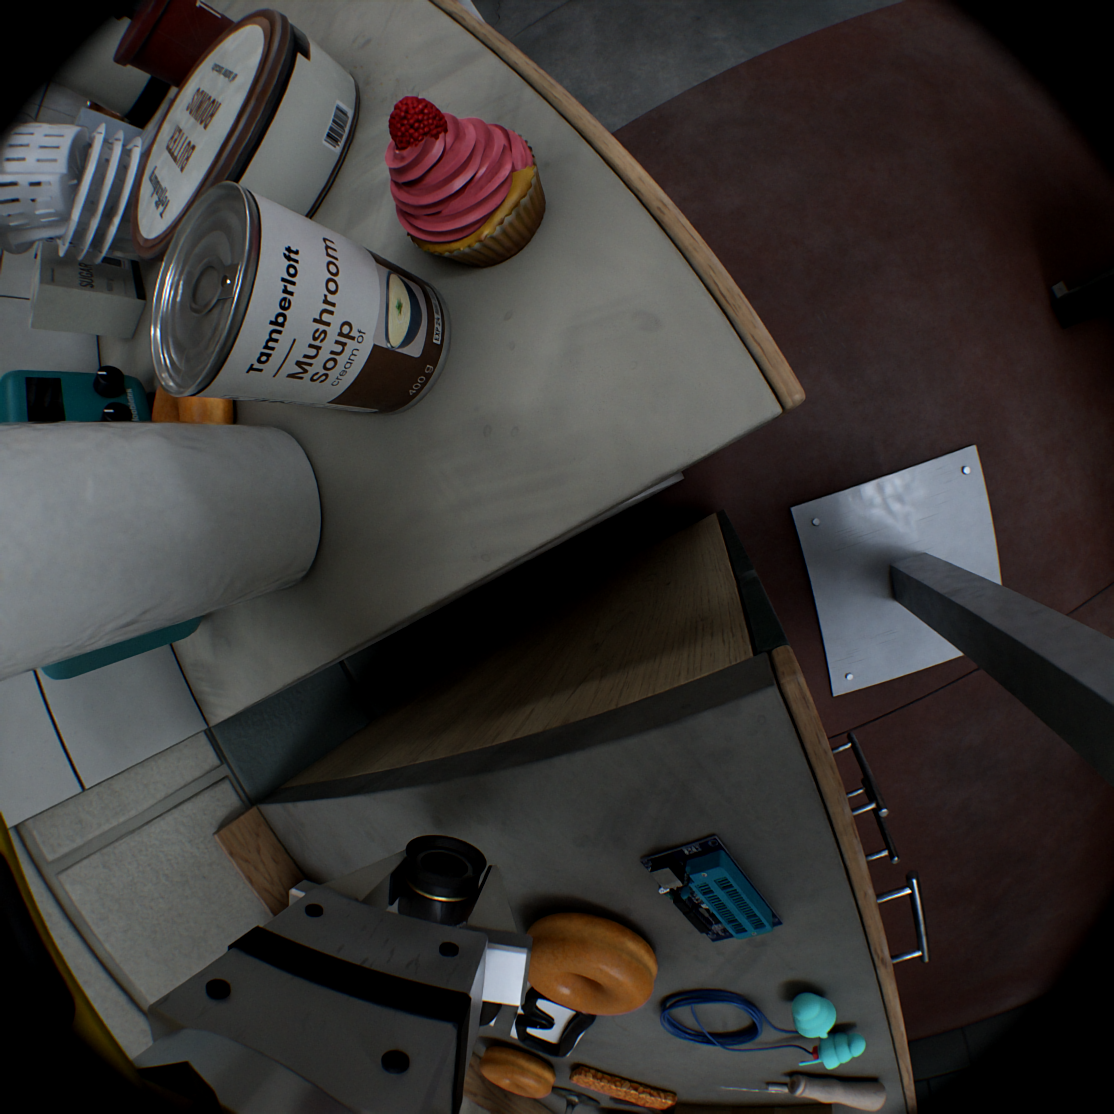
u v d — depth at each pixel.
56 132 0.129
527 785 0.218
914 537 0.811
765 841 0.173
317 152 0.178
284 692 0.480
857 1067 0.164
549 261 0.167
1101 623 0.611
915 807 0.879
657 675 0.245
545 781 0.213
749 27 0.668
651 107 0.837
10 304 0.267
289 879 0.346
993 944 0.757
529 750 0.231
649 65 0.802
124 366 0.347
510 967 0.108
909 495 0.803
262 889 0.317
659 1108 0.238
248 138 0.140
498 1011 0.284
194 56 0.192
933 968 0.860
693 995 0.202
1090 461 0.588
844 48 0.592
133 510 0.132
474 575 0.206
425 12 0.158
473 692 0.448
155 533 0.142
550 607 0.840
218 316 0.101
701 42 0.731
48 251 0.213
